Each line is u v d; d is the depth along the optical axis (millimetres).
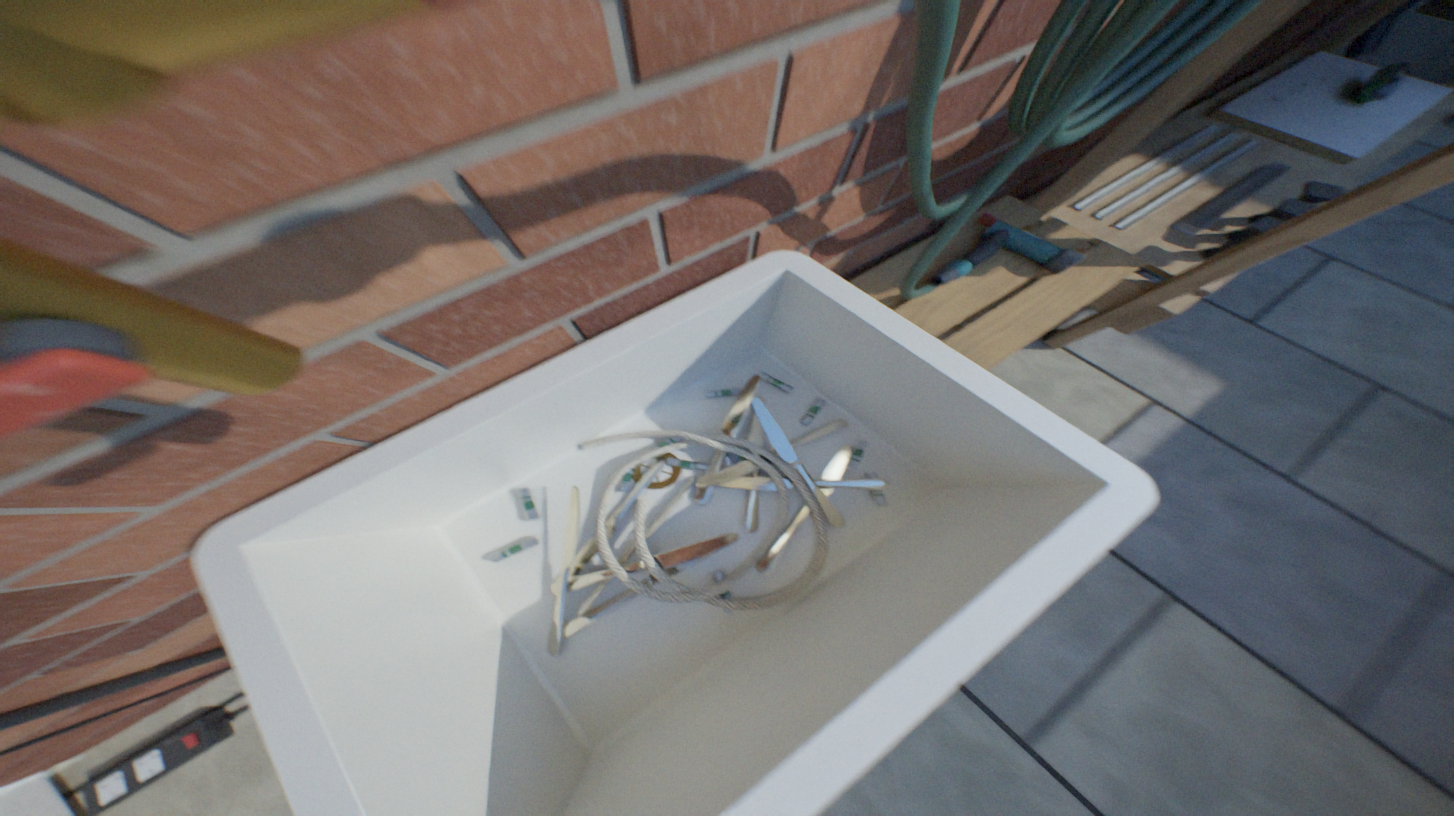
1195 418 804
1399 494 732
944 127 374
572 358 310
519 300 260
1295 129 838
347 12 57
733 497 439
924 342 312
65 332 65
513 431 329
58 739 489
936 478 439
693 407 489
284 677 220
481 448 323
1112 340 889
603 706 358
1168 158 813
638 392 417
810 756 202
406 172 162
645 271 309
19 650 290
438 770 237
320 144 138
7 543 206
